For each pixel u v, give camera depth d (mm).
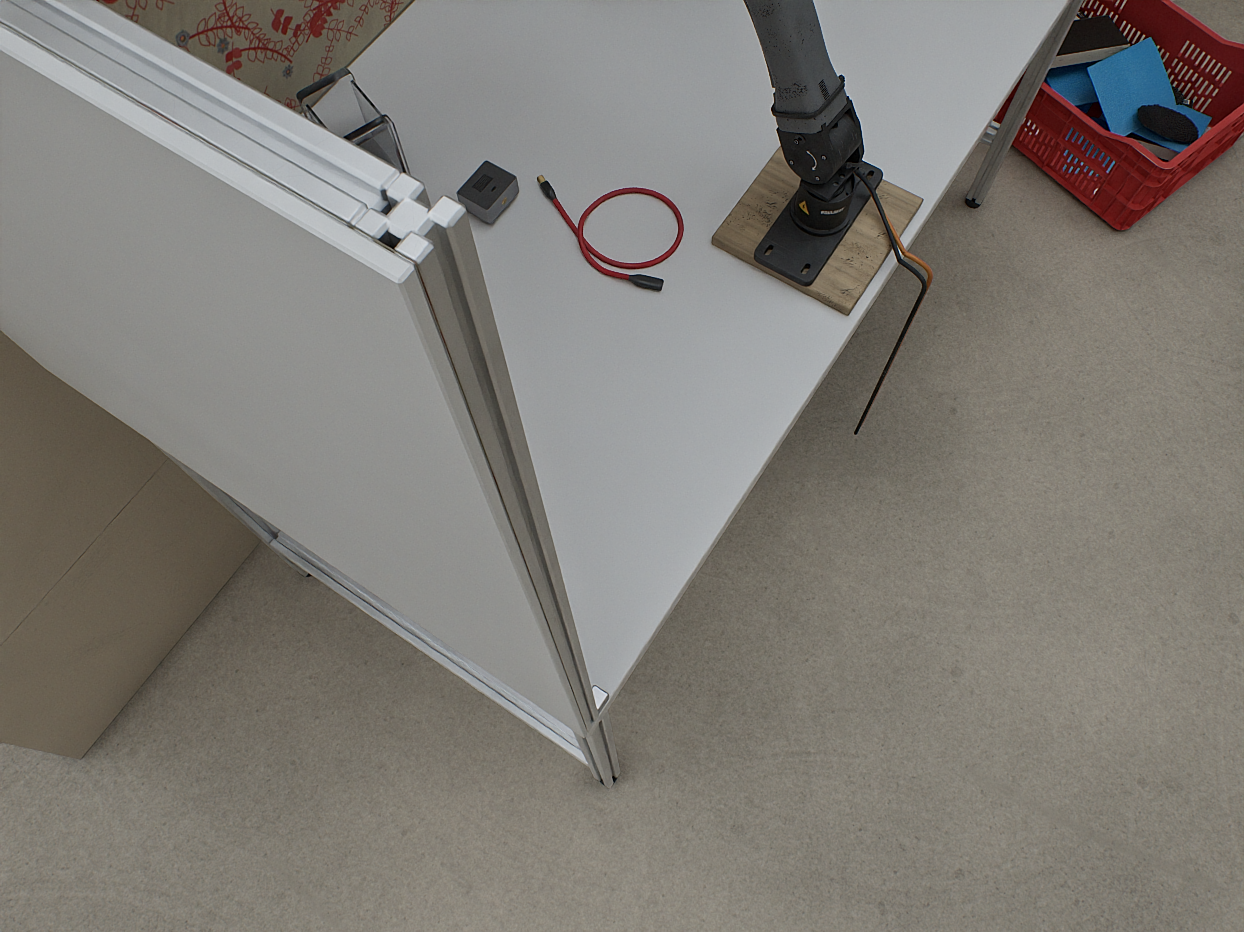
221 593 1841
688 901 1623
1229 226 2130
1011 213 2152
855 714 1737
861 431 1952
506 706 1538
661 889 1630
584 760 1504
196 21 1040
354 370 311
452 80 1265
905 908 1614
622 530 1022
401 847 1662
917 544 1858
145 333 492
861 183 1160
